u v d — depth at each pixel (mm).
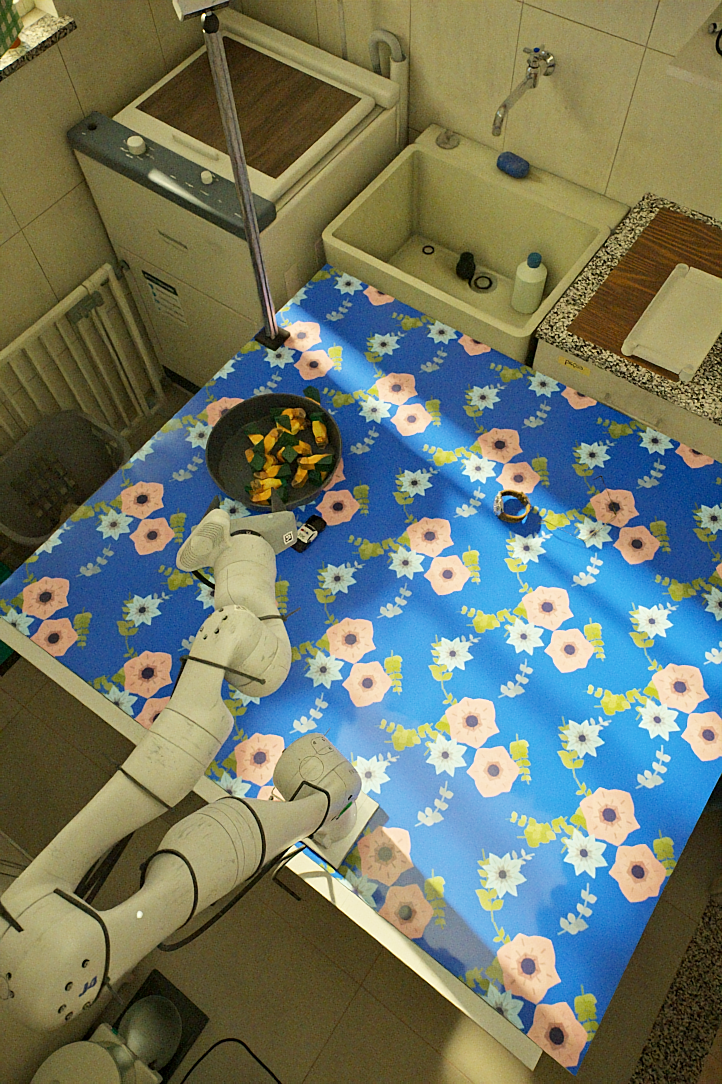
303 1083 1914
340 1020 1968
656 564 1558
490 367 1797
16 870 1809
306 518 1627
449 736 1412
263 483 1613
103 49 2075
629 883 1296
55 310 2240
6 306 2210
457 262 2347
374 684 1459
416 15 2026
